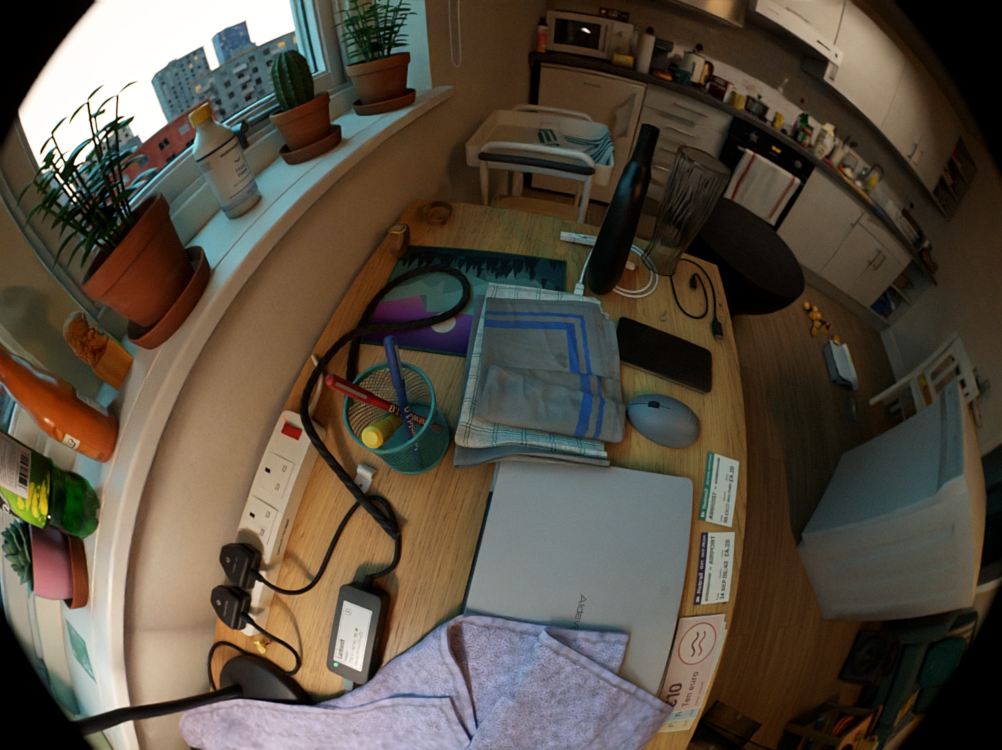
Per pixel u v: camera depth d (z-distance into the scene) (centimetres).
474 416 33.8
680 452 33.1
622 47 97.7
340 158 31.6
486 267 45.8
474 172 92.9
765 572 80.7
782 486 96.7
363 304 43.0
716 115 101.1
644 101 112.0
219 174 21.2
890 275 100.0
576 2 96.7
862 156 80.7
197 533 23.4
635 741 15.4
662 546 26.4
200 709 10.6
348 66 32.4
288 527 27.9
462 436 31.8
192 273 20.5
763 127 91.0
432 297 43.1
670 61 110.3
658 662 20.5
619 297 43.8
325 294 43.3
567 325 39.4
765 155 102.4
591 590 24.8
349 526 29.3
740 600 77.1
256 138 30.7
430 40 39.6
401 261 46.7
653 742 16.2
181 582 19.3
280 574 25.9
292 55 20.1
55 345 9.1
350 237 45.1
